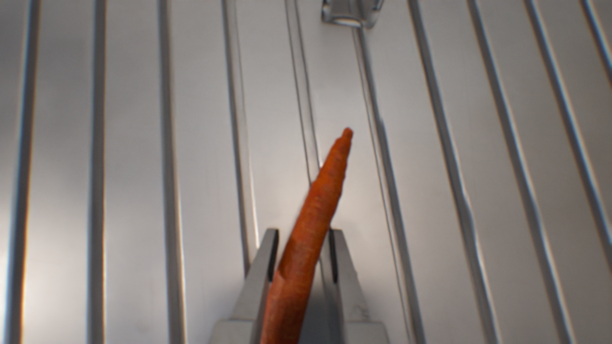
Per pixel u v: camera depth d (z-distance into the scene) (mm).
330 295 167
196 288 154
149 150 168
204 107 175
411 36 190
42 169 163
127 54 180
